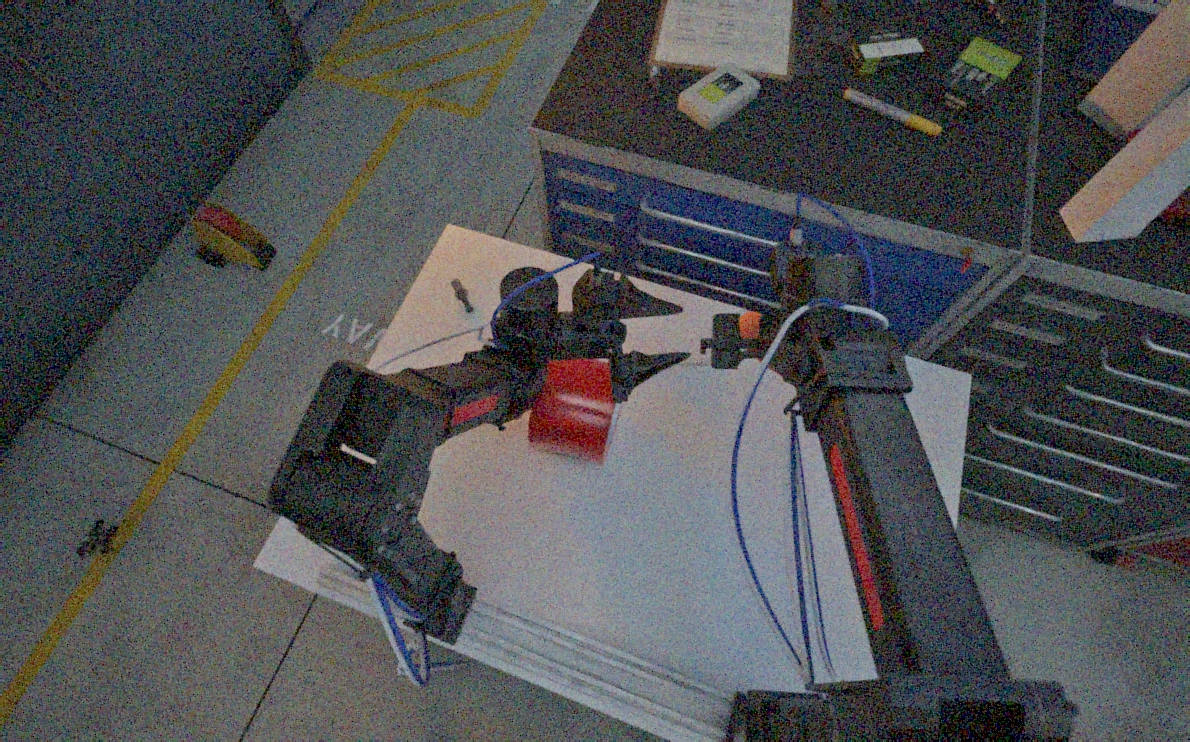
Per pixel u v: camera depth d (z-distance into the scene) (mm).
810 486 810
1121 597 1530
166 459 1742
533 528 794
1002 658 302
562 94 933
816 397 434
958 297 910
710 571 766
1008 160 857
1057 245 793
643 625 740
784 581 759
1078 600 1530
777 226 907
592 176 953
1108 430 1057
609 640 734
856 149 872
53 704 1478
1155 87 802
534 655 710
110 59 1714
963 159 860
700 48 965
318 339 1903
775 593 753
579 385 733
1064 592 1538
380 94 2372
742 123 899
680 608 748
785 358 490
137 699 1479
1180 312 786
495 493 815
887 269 904
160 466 1733
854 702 325
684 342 908
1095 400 938
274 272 2017
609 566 771
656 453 834
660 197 941
